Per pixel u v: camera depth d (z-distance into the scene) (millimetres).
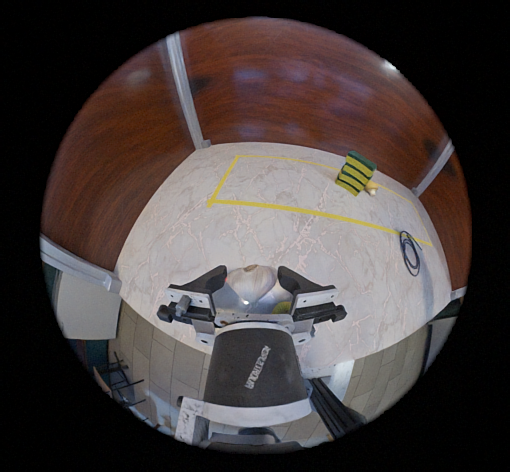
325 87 185
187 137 398
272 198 272
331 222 234
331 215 243
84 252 96
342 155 419
